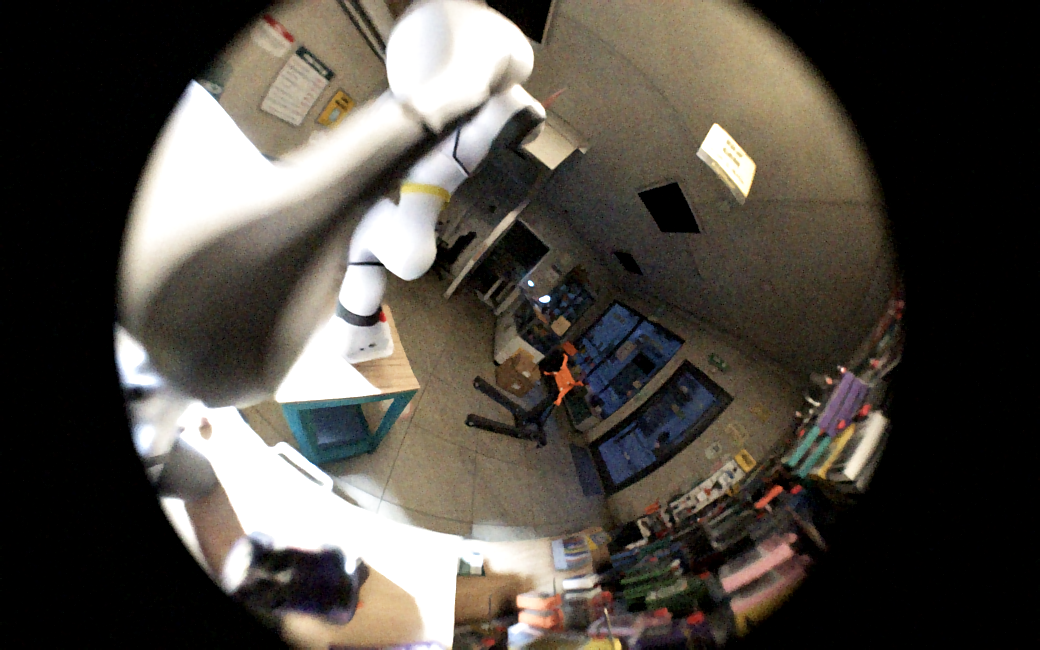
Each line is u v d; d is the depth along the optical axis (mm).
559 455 1826
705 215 817
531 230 3763
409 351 1606
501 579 250
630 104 535
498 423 1502
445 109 52
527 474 1315
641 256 2358
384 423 532
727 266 908
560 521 955
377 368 409
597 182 1730
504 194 3424
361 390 325
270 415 322
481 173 3195
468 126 197
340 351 335
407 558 95
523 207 2649
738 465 348
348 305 306
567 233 3817
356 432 566
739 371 1049
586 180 1856
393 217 254
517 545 435
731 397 1026
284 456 272
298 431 207
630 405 2272
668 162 750
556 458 1745
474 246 3893
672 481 1027
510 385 2266
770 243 370
